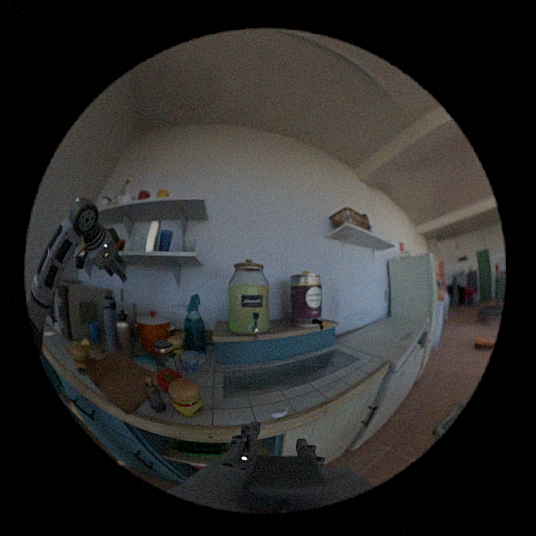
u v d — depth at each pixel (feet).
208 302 2.336
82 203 0.229
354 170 4.742
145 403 0.468
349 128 2.637
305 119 2.763
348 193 4.053
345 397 0.766
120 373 0.615
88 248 0.430
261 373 1.491
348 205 3.896
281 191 3.117
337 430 0.737
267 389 1.055
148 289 2.007
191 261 2.024
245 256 2.646
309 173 3.568
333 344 2.026
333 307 3.104
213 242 2.500
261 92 1.763
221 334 1.591
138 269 1.975
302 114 2.564
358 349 1.875
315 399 0.829
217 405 0.755
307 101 1.973
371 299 3.645
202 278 2.361
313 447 0.196
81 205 0.222
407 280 3.188
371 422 0.883
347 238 3.187
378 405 0.981
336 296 3.171
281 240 2.914
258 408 0.772
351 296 3.343
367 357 1.342
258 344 1.683
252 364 1.585
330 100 1.701
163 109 1.471
